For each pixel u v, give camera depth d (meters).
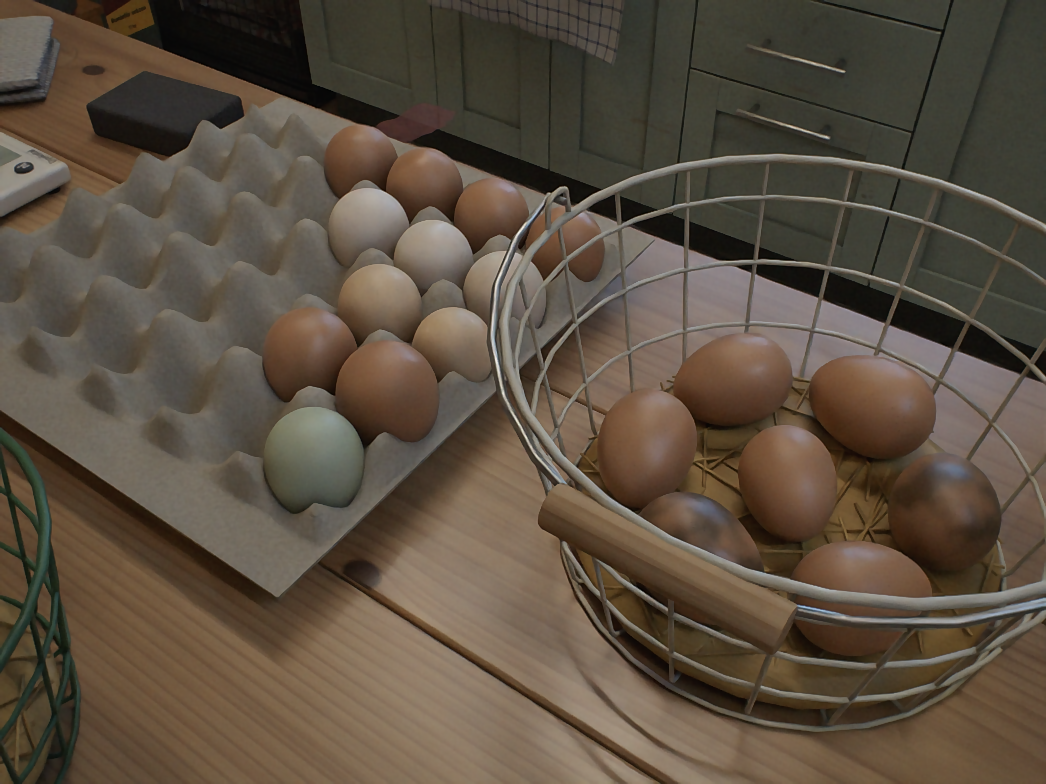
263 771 0.367
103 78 0.769
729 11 1.643
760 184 1.808
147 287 0.537
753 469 0.413
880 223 1.703
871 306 1.896
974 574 0.409
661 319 0.555
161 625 0.413
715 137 1.807
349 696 0.389
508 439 0.489
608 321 0.554
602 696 0.389
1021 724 0.380
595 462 0.456
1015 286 1.634
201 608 0.419
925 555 0.394
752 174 1.806
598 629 0.411
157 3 2.802
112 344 0.510
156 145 0.680
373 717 0.383
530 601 0.421
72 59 0.793
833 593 0.280
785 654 0.324
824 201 0.459
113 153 0.688
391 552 0.440
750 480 0.414
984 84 1.481
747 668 0.379
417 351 0.450
